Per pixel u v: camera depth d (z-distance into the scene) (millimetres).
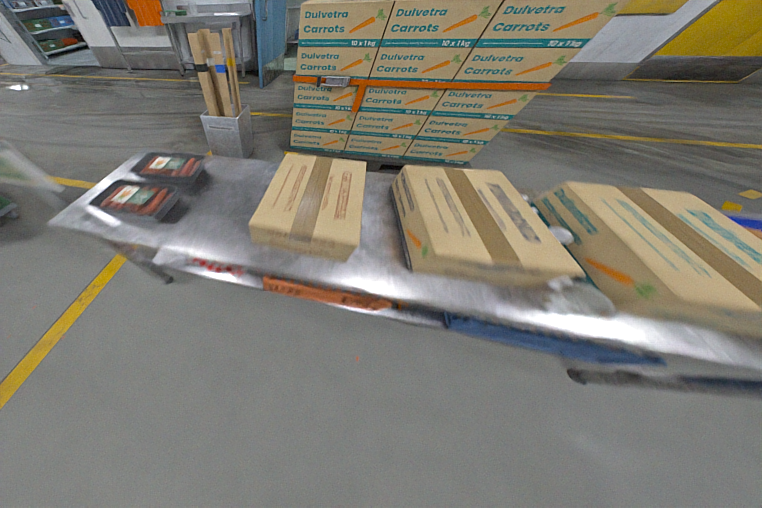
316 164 599
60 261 1307
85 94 3378
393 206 614
